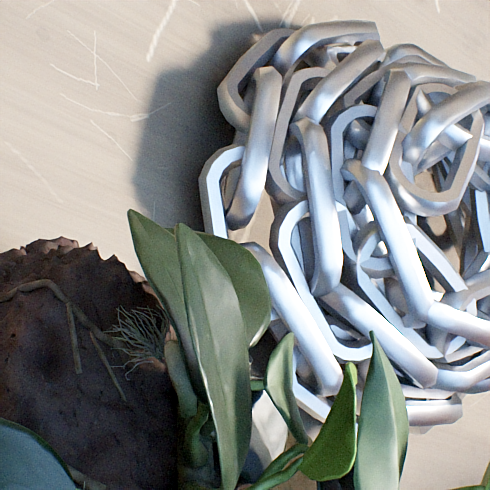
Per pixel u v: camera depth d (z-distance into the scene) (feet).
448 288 0.953
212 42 0.996
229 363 0.544
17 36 0.848
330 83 0.941
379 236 0.912
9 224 0.813
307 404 0.939
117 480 0.602
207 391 0.496
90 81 0.890
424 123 0.930
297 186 0.949
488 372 0.996
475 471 1.155
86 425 0.608
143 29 0.940
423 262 0.940
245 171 0.900
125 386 0.628
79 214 0.859
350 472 0.645
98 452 0.607
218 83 0.992
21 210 0.822
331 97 0.938
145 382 0.636
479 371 0.987
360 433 0.589
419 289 0.907
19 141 0.832
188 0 0.984
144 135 0.920
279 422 0.663
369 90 0.980
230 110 0.942
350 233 0.922
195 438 0.590
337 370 0.916
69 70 0.877
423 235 0.929
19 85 0.841
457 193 0.928
